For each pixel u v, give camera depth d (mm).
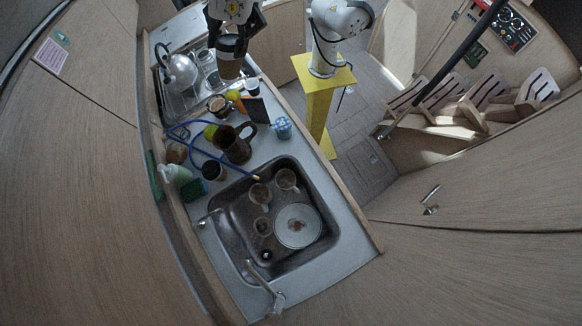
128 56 482
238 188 657
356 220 531
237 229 710
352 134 1559
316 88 642
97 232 169
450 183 537
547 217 89
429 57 1153
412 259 340
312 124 1051
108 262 160
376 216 865
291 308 456
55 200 119
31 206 80
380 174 1435
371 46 1725
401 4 1047
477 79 836
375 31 1532
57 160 141
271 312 363
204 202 591
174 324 190
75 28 206
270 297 469
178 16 1020
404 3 1015
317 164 595
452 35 836
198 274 488
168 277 256
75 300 82
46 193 108
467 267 185
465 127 665
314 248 595
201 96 785
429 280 235
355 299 339
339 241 518
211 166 513
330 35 475
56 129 149
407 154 1200
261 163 613
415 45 1213
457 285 172
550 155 140
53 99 148
